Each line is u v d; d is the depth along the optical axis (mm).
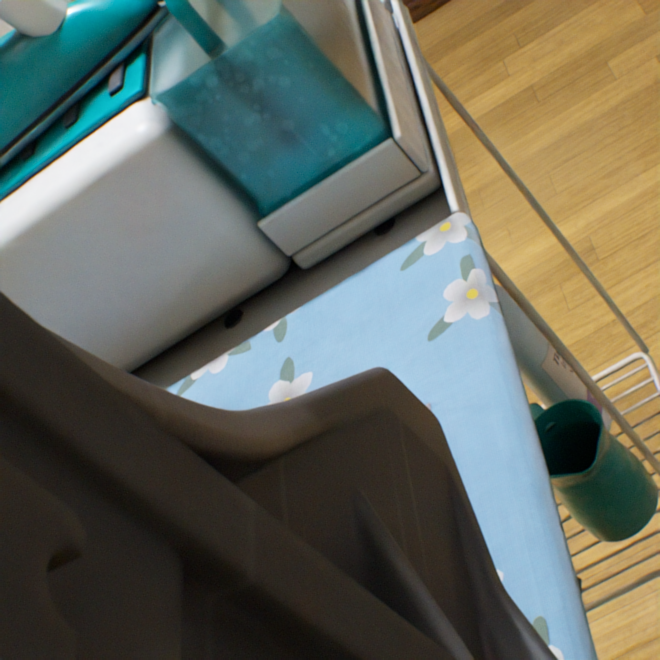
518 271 2157
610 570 1669
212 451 71
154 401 64
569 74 2416
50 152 862
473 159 2433
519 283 2137
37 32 863
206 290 891
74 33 862
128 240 856
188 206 843
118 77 860
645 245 2008
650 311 1915
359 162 834
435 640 98
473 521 135
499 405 668
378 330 766
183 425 66
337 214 859
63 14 863
